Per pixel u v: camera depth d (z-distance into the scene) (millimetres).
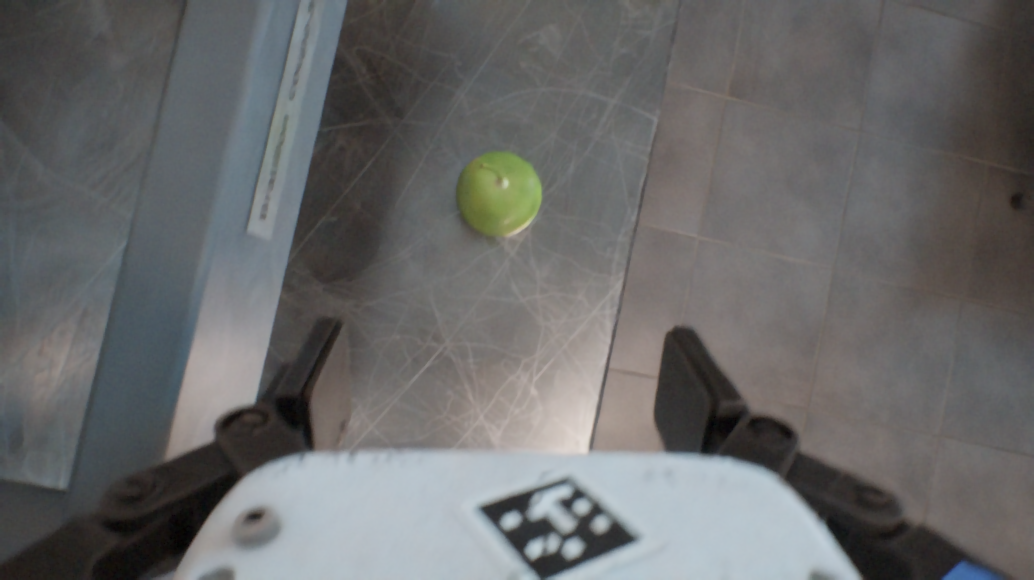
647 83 407
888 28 1374
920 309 1363
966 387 1368
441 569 84
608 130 403
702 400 144
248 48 169
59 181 205
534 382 394
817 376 1336
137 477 117
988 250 1382
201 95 167
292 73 198
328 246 384
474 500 98
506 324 394
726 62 1336
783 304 1333
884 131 1366
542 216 398
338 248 385
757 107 1340
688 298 1313
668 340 172
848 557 124
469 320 391
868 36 1369
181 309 165
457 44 396
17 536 204
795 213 1341
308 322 382
